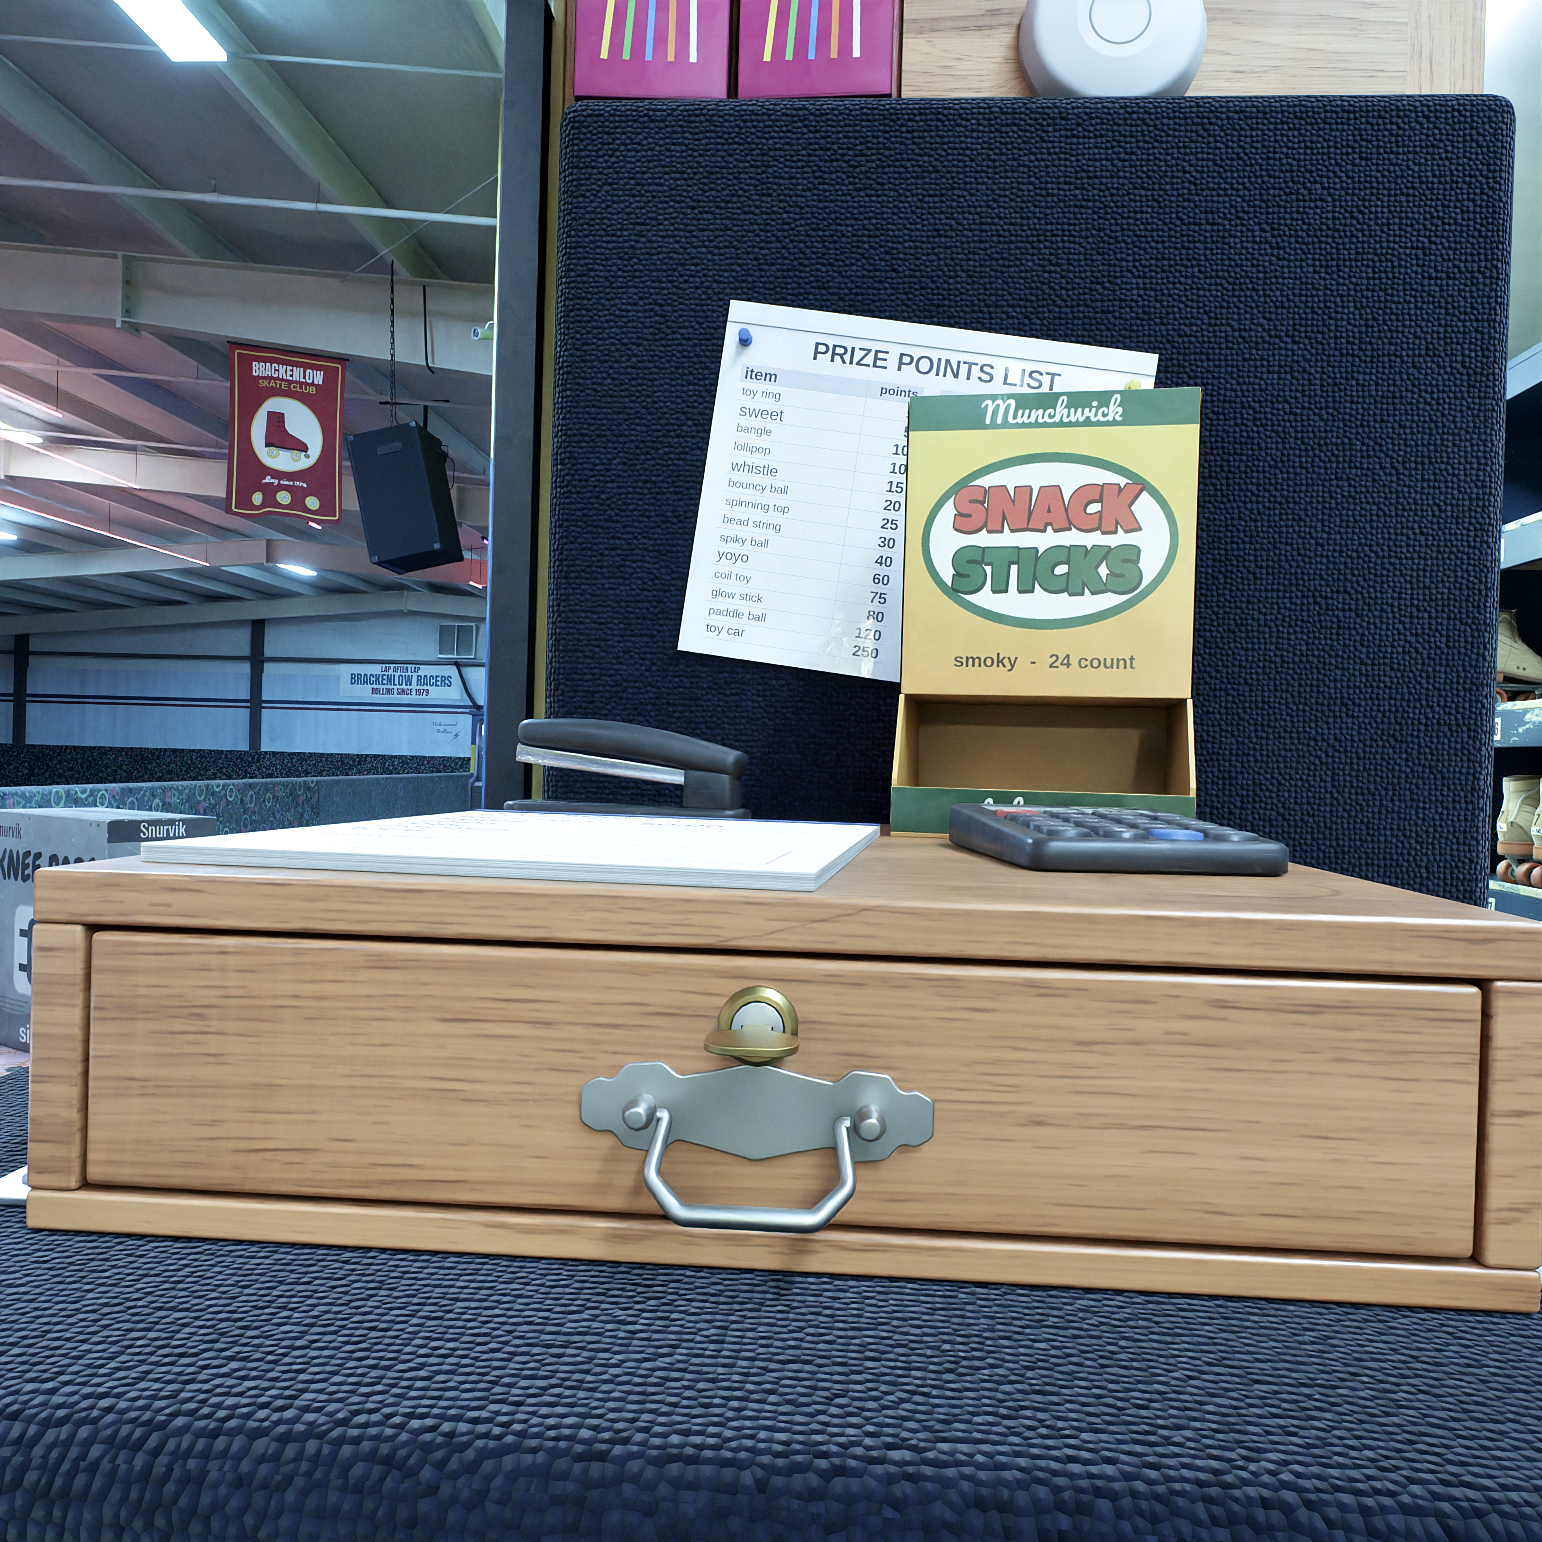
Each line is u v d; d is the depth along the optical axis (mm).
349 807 11640
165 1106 364
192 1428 269
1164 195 817
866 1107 347
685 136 838
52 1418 272
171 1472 262
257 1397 279
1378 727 811
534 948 359
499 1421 273
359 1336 310
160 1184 365
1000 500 658
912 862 480
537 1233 357
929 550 666
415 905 359
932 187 827
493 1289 339
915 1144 348
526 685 970
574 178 844
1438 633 807
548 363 943
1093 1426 277
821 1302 337
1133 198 818
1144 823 501
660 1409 279
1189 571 638
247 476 8305
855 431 830
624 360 842
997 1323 327
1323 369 811
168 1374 289
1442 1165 340
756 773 838
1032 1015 347
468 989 358
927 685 666
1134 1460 264
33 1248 357
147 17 5153
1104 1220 346
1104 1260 346
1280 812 815
